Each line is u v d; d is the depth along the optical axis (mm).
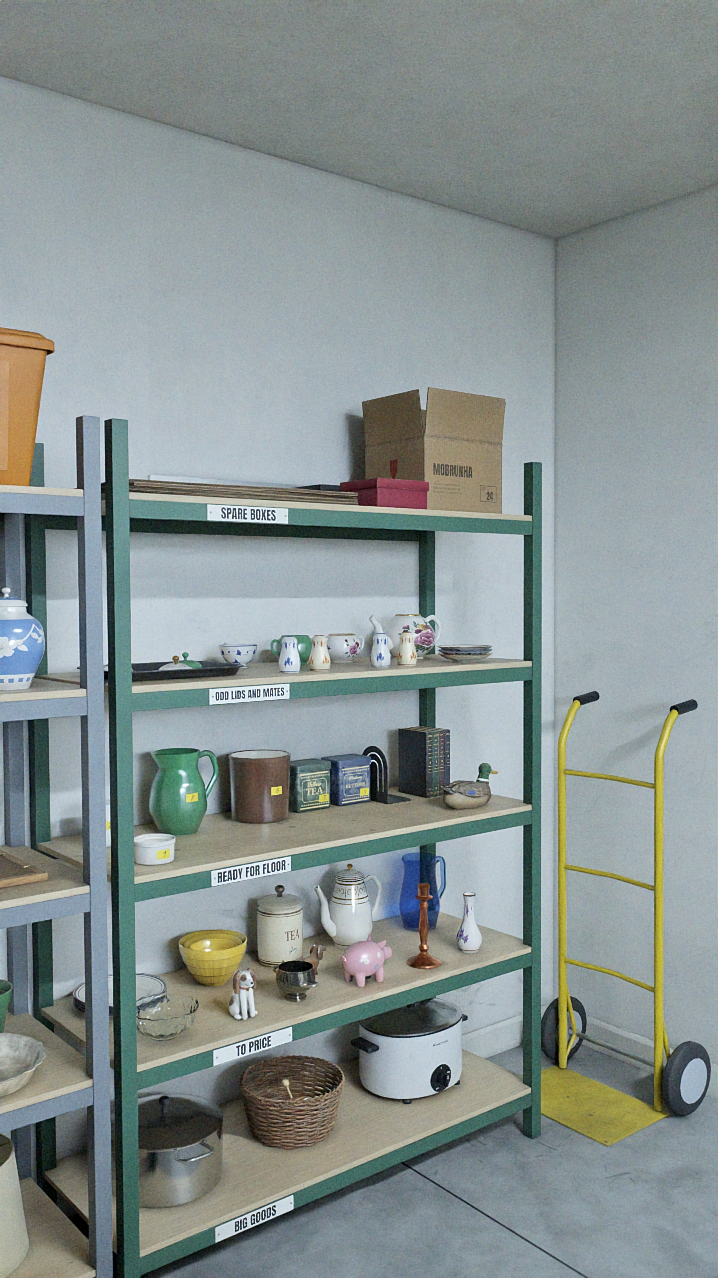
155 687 2175
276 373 2866
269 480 2863
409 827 2608
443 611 3264
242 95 2492
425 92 2482
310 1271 2347
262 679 2333
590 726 3466
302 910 2781
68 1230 2263
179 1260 2388
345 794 2872
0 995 2258
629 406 3309
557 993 3610
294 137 2723
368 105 2547
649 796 3296
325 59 2326
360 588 3064
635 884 3087
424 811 2792
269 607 2875
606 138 2739
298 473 2920
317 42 2254
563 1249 2421
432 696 3197
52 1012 2453
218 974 2587
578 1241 2451
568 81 2432
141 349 2623
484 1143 2888
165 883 2200
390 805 2873
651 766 3287
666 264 3190
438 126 2663
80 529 2082
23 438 2059
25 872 2143
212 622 2768
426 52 2298
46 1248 2201
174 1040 2296
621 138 2739
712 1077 3138
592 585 3442
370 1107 2797
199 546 2738
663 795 3002
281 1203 2401
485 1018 3429
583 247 3429
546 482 3529
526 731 2879
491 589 3388
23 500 1994
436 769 2991
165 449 2671
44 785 2466
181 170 2675
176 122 2633
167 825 2521
